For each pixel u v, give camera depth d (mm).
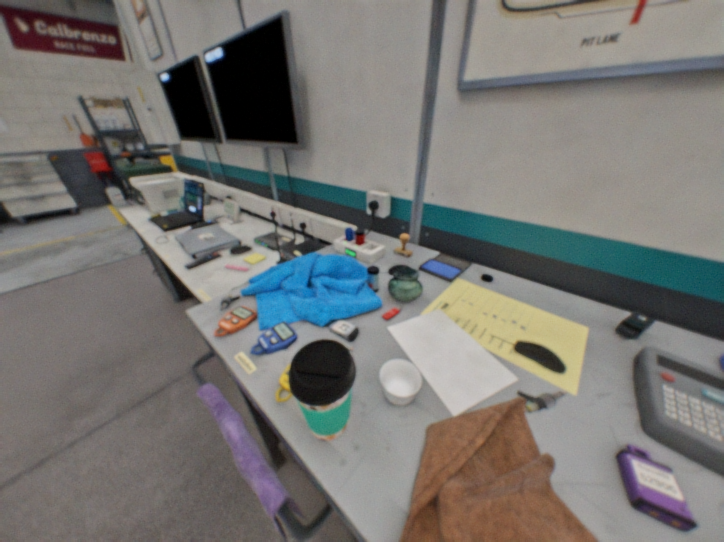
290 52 839
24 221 3785
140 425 1214
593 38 447
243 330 539
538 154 574
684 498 272
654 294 537
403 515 281
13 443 1146
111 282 2345
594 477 307
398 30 665
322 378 292
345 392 290
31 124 3804
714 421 321
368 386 420
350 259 696
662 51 405
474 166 675
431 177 769
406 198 859
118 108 4152
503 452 329
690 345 484
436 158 735
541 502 284
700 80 398
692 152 431
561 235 607
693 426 318
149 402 1316
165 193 1788
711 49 375
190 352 1606
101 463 1076
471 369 445
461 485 277
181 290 2026
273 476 362
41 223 3856
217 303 622
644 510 273
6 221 3928
